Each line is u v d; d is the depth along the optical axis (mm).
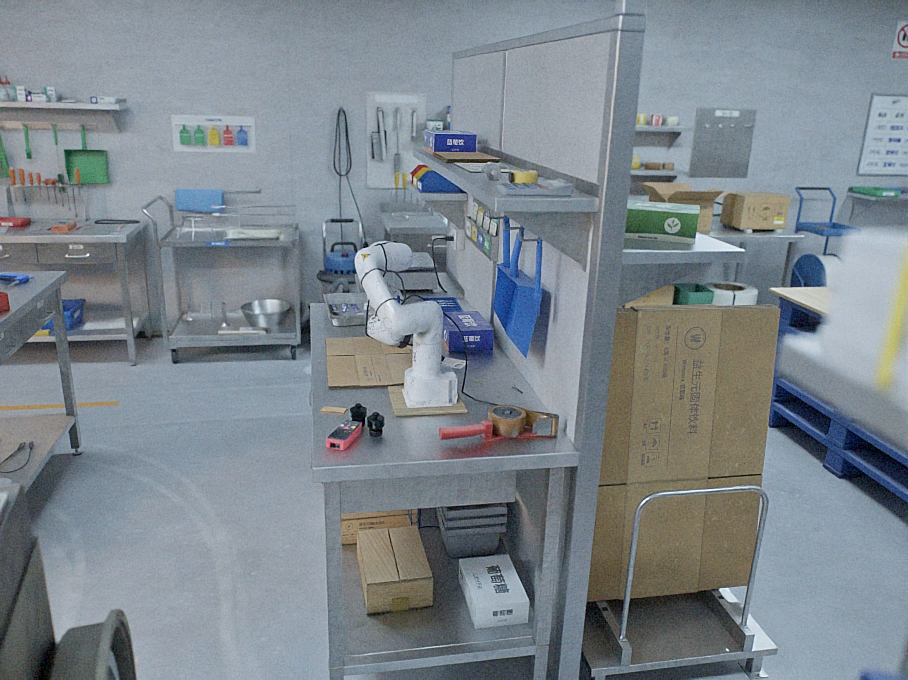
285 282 5068
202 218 4405
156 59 4500
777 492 3278
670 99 5166
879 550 2876
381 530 2360
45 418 3298
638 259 1728
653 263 1802
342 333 2663
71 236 4162
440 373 2073
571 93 1827
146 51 4477
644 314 2097
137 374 4356
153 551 2724
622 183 1642
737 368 2189
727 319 2149
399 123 4870
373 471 1750
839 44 5269
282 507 3035
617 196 1649
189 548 2749
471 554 2410
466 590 2189
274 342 4548
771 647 2190
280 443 3576
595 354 1762
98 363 4504
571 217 1727
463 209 3130
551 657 2118
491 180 1933
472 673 2203
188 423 3753
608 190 1641
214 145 4707
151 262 4864
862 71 5364
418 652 2001
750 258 5669
